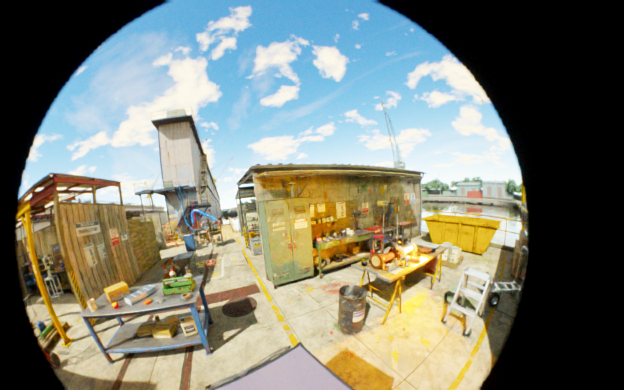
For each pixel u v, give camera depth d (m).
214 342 2.054
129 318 2.553
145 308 1.524
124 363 1.497
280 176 3.490
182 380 1.423
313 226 4.008
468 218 3.766
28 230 0.977
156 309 1.576
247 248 7.283
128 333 1.832
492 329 0.908
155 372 1.475
